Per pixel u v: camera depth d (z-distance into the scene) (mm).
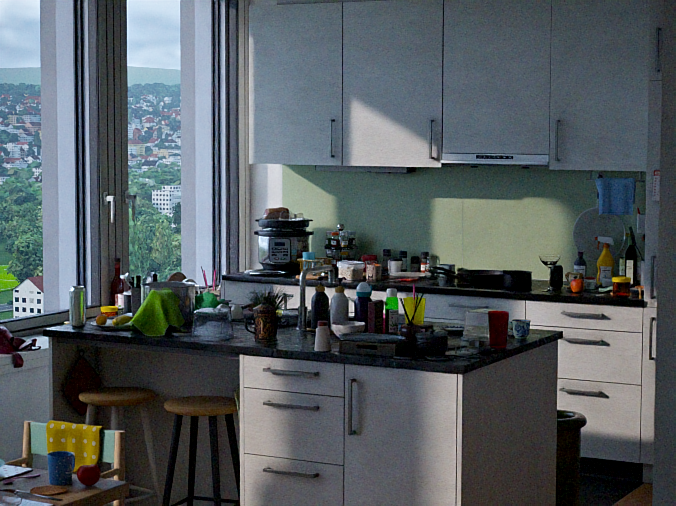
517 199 8165
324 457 5582
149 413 6317
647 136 7154
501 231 8224
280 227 8449
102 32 7848
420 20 7996
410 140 8077
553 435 6141
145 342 5911
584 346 7383
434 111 7997
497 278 7918
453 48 7919
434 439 5362
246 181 9161
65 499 3984
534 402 5931
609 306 7307
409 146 8082
